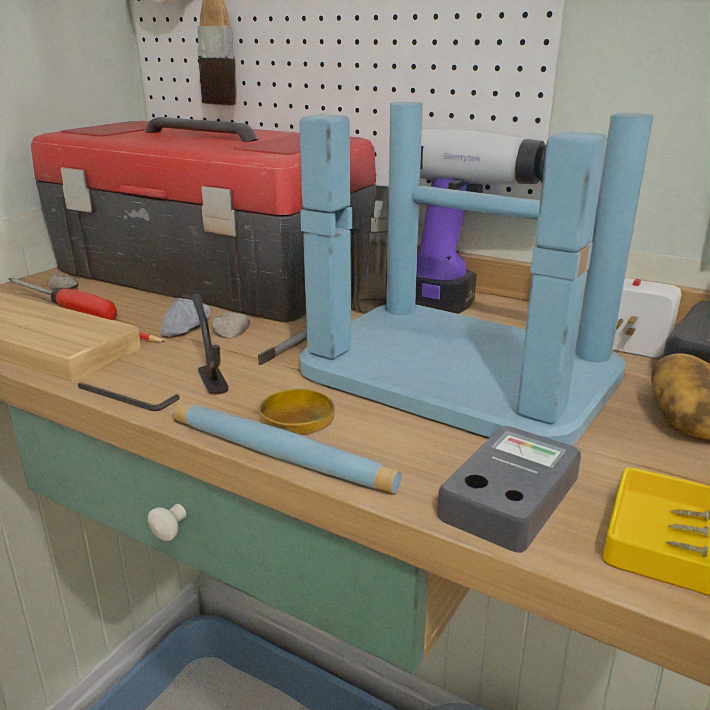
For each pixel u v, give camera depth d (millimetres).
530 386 537
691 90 696
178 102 1012
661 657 402
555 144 462
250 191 737
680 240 750
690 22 676
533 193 790
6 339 689
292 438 527
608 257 601
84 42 972
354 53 842
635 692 998
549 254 491
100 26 988
